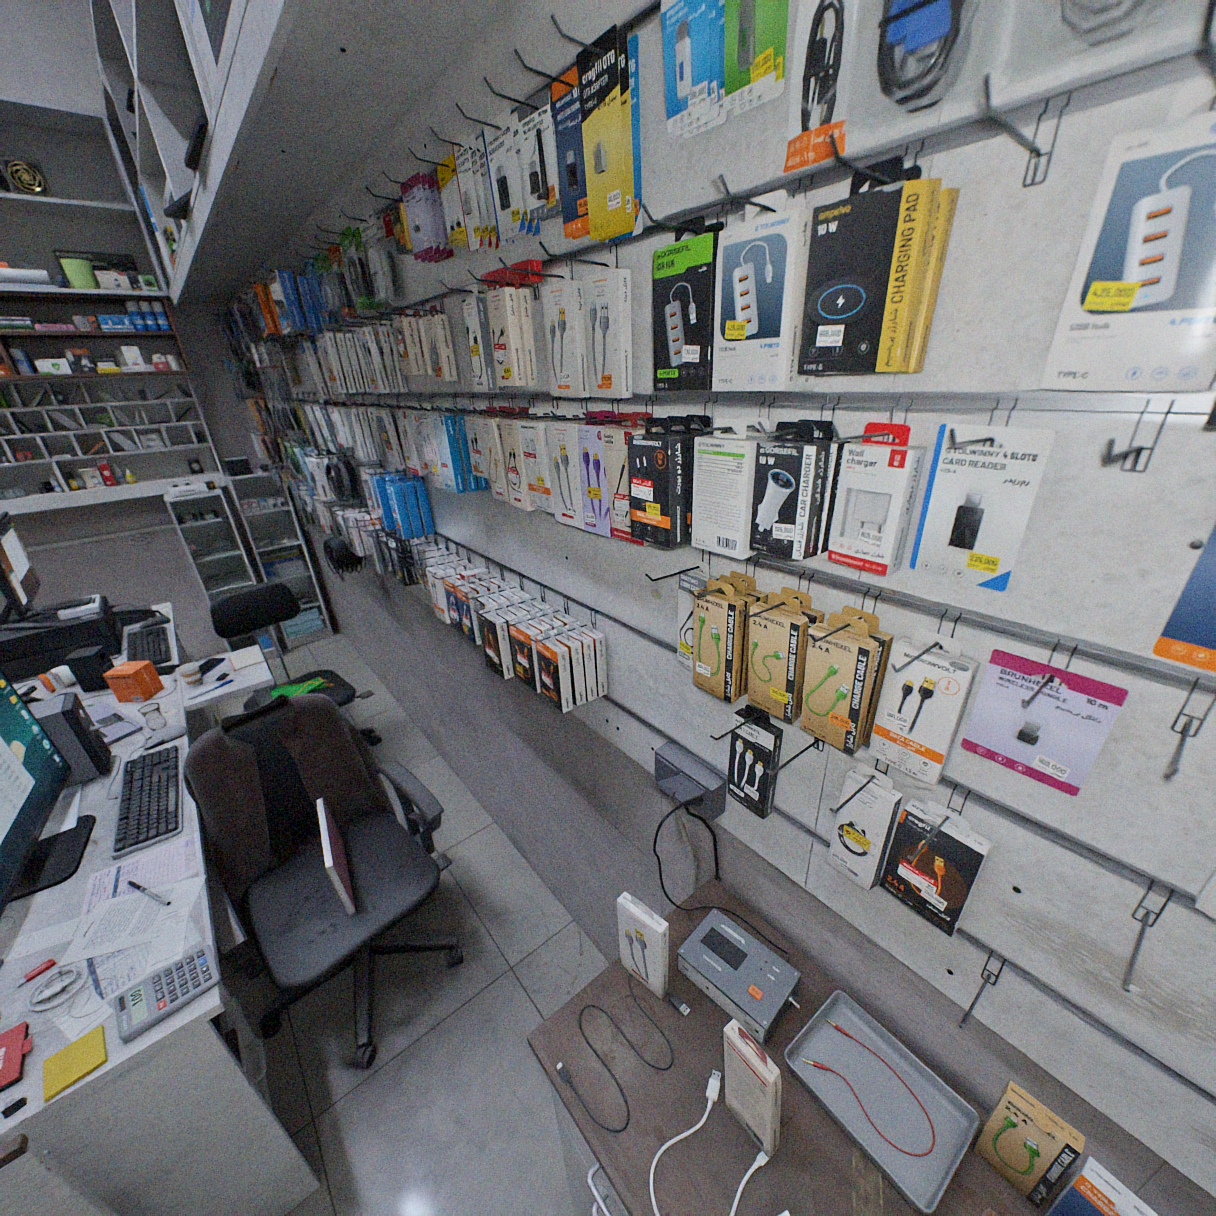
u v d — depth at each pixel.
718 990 0.832
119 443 3.053
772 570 0.692
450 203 0.944
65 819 1.363
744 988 0.825
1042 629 0.480
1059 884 0.537
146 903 1.144
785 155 0.523
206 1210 1.082
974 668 0.513
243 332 2.322
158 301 2.955
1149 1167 0.584
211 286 2.696
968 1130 0.695
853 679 0.583
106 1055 0.883
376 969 1.736
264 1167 1.142
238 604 2.418
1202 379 0.340
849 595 0.618
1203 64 0.332
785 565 0.694
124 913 1.124
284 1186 1.196
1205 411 0.376
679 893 1.216
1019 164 0.398
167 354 3.171
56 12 2.550
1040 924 0.564
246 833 1.502
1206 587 0.384
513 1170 1.283
